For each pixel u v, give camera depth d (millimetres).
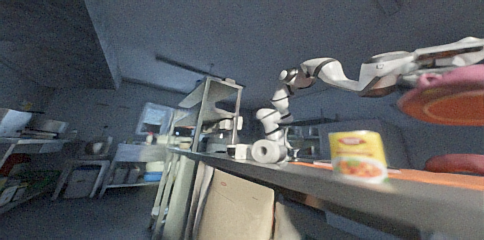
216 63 2085
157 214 1191
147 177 2272
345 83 606
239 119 1059
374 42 1513
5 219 1302
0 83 1495
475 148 1341
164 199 1175
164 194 1183
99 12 1101
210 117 1155
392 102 1891
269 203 451
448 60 323
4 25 1135
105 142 2276
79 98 2470
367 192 195
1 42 1336
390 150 1380
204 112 998
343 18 1271
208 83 996
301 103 3026
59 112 2308
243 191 555
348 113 2268
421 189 200
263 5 1204
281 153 449
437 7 1129
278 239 386
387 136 1436
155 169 2791
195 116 1155
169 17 1379
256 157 472
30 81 1840
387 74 459
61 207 1592
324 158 1744
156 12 1335
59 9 1178
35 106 2062
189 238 672
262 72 2244
